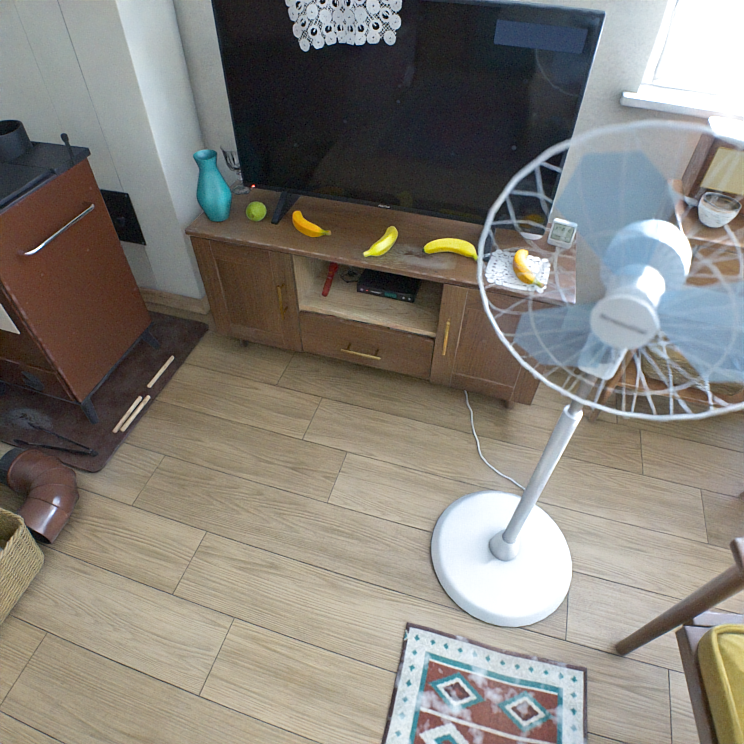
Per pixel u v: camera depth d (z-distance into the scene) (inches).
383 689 45.92
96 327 62.29
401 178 55.93
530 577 51.80
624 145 55.36
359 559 54.56
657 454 64.16
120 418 67.12
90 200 56.62
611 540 56.14
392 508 58.81
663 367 59.47
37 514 52.04
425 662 47.38
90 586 51.90
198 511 58.18
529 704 44.93
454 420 67.76
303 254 57.45
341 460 63.26
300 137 55.89
